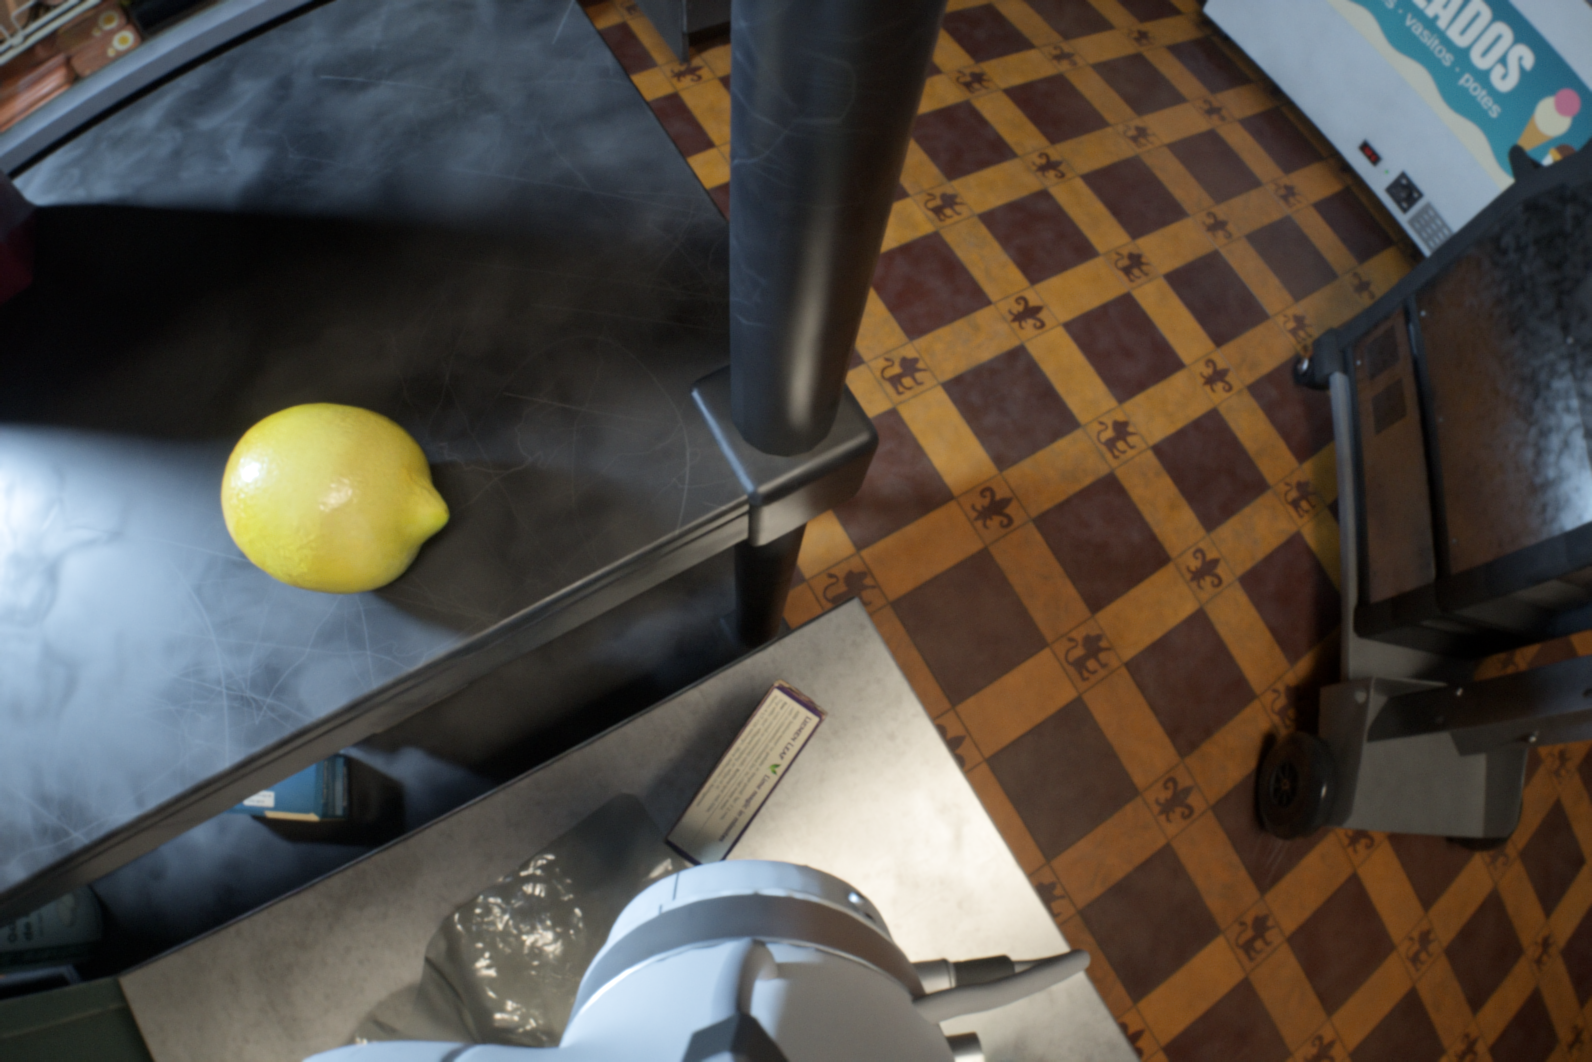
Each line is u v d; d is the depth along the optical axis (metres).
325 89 0.323
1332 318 1.627
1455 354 1.082
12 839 0.199
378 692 0.240
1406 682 1.085
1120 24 1.902
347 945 0.340
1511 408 0.942
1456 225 1.555
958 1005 0.126
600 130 0.325
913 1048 0.103
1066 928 1.151
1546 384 0.874
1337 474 1.356
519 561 0.260
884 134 0.139
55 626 0.228
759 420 0.255
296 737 0.232
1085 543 1.375
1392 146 1.613
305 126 0.315
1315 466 1.486
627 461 0.275
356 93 0.323
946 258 1.550
